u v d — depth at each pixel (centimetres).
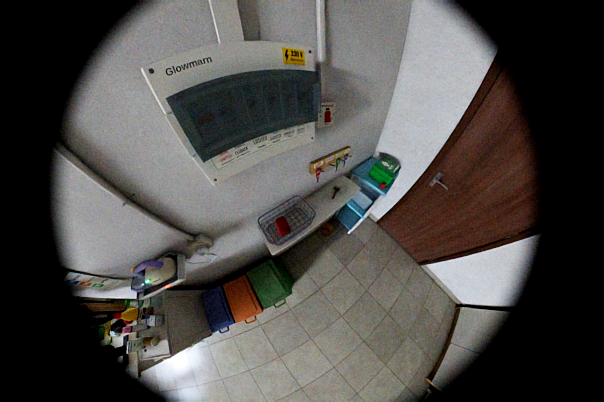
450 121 26.5
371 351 33.5
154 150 12.1
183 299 36.7
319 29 11.7
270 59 10.7
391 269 86.3
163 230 21.3
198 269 44.7
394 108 55.1
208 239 35.7
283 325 64.0
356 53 20.3
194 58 5.6
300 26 10.7
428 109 35.0
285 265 109.9
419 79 28.8
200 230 32.3
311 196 63.8
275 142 22.8
